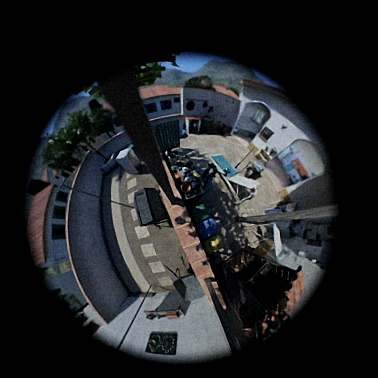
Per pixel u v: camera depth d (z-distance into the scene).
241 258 1.261
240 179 1.507
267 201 1.849
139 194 0.961
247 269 0.945
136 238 1.705
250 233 1.645
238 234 1.666
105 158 1.944
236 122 2.028
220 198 1.898
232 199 1.887
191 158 2.230
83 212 1.103
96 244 1.221
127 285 1.309
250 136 2.990
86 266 0.635
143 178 2.092
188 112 1.723
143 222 0.885
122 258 1.550
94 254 1.014
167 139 1.779
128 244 1.657
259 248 1.394
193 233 0.782
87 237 1.023
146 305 0.820
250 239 1.604
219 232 1.706
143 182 2.058
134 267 1.501
